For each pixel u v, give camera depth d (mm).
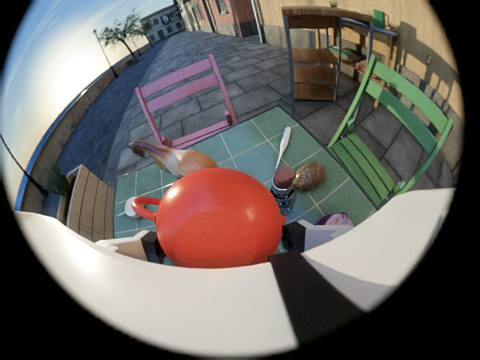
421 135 191
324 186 243
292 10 526
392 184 316
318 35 1483
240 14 4142
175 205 57
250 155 351
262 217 56
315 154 301
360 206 182
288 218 224
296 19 948
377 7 652
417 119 210
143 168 405
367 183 383
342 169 252
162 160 245
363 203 182
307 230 60
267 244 51
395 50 725
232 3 3887
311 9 487
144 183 361
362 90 454
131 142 254
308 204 230
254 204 58
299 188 249
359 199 192
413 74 607
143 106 725
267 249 50
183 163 217
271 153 339
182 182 68
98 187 787
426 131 167
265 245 50
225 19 5202
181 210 55
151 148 245
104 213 707
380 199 318
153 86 717
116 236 240
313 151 308
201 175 70
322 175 238
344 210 193
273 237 54
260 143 369
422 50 359
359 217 168
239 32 4686
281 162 315
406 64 670
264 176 302
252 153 354
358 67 1171
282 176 152
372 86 407
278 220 60
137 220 277
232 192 60
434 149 121
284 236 73
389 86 1015
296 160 307
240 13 4120
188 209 54
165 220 54
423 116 499
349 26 969
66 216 421
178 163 221
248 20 4344
